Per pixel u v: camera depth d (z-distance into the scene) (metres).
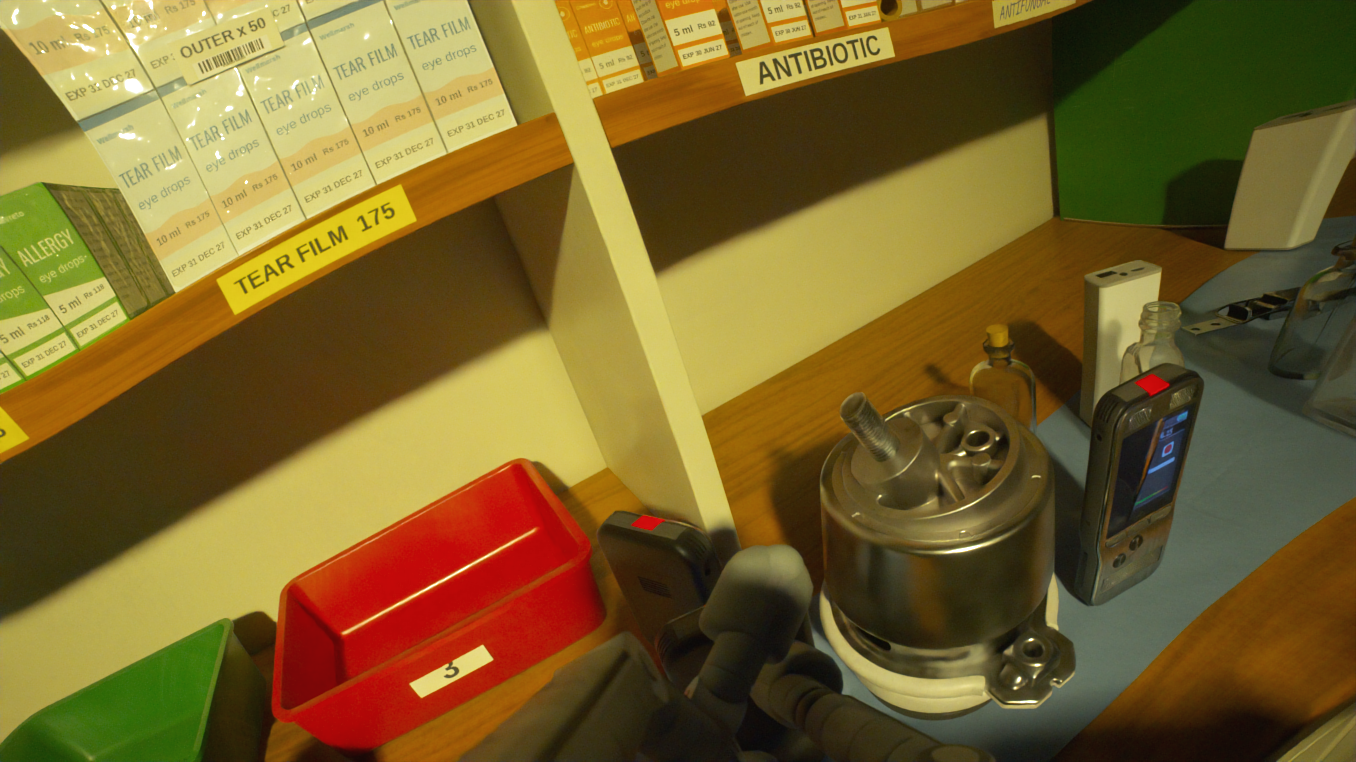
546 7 0.219
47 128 0.299
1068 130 0.588
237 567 0.445
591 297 0.328
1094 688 0.222
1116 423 0.200
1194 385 0.197
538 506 0.468
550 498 0.406
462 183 0.234
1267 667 0.206
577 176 0.254
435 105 0.232
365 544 0.439
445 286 0.438
